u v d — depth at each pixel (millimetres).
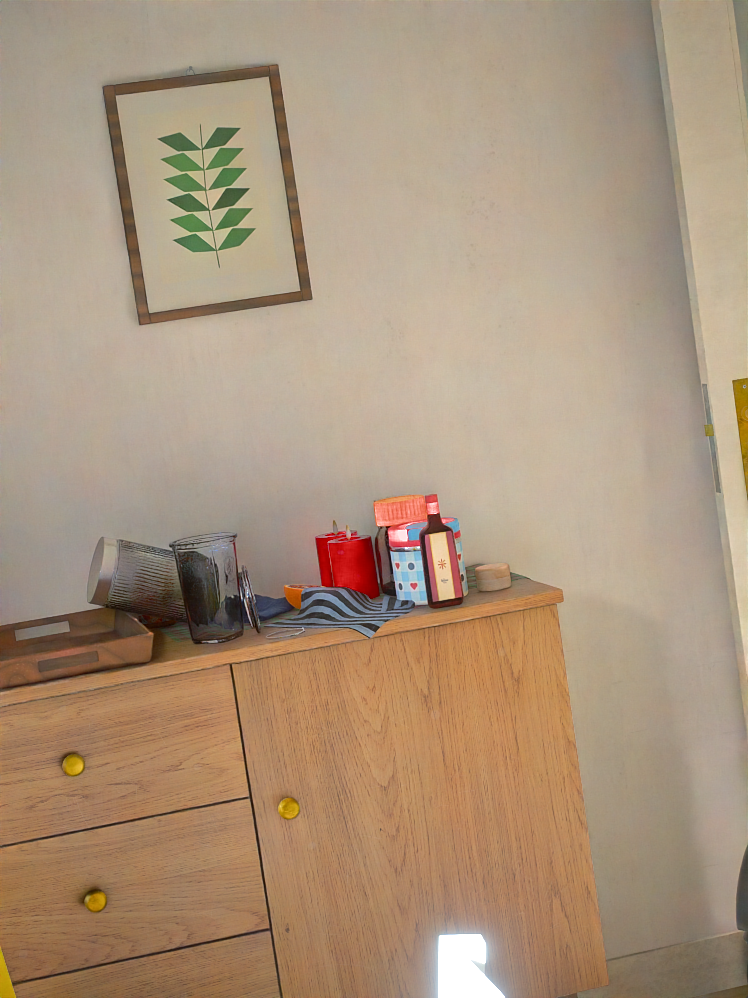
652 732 4262
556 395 4176
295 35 4017
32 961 3559
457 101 4096
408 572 3756
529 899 3755
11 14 3894
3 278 3917
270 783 3635
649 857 4276
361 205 4064
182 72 3972
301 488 4069
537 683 3736
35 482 3952
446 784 3708
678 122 4007
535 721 3739
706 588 4271
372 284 4078
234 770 3620
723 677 4291
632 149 4183
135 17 3946
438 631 3689
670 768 4275
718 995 4290
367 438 4093
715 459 4076
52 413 3952
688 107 4009
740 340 4058
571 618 4209
